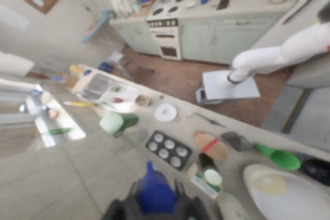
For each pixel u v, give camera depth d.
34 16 1.245
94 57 2.106
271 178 0.318
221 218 0.327
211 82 0.696
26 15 1.197
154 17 0.995
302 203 0.268
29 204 0.194
